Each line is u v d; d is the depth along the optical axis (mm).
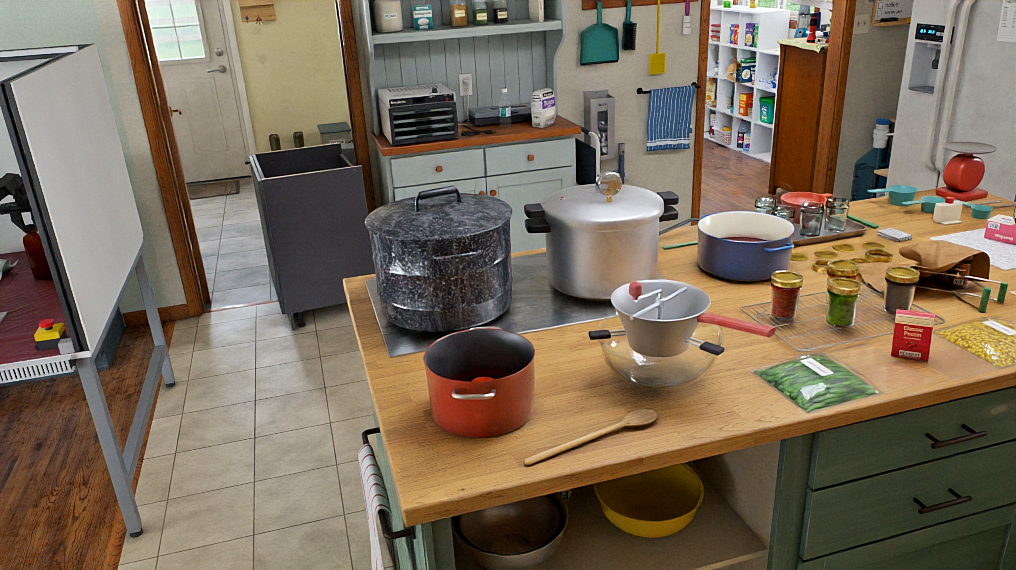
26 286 2883
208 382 3620
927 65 4341
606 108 4442
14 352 2383
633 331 1588
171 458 3075
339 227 3975
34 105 2201
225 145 6882
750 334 1849
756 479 1774
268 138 6967
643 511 1903
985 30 3838
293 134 6918
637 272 2013
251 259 5093
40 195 2174
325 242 3976
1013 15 3681
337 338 3974
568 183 4197
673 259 2308
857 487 1676
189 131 6760
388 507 1600
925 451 1696
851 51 4881
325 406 3376
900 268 1872
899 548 1796
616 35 4349
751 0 6813
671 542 1806
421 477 1406
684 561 1749
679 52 4556
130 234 3121
